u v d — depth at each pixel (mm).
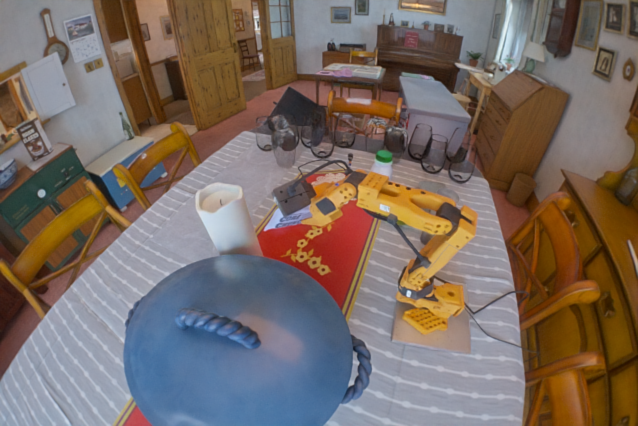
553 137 1441
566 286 382
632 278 371
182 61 2451
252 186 764
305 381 242
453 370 346
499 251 524
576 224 682
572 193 745
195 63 2531
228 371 238
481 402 292
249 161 882
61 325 388
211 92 2926
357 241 584
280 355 257
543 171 1568
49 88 1141
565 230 509
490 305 425
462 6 2921
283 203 331
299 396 230
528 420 286
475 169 819
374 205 318
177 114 3769
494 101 1870
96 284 486
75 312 420
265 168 840
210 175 827
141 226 639
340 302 467
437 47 3324
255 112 3469
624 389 225
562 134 1314
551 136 1432
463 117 1465
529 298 909
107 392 305
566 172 798
